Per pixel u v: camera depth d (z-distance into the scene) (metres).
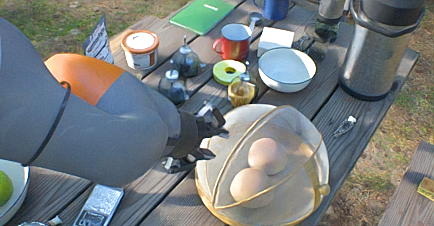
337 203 1.801
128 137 0.461
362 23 0.988
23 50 0.388
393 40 1.010
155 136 0.495
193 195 0.926
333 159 1.005
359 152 1.022
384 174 1.914
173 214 0.892
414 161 1.404
